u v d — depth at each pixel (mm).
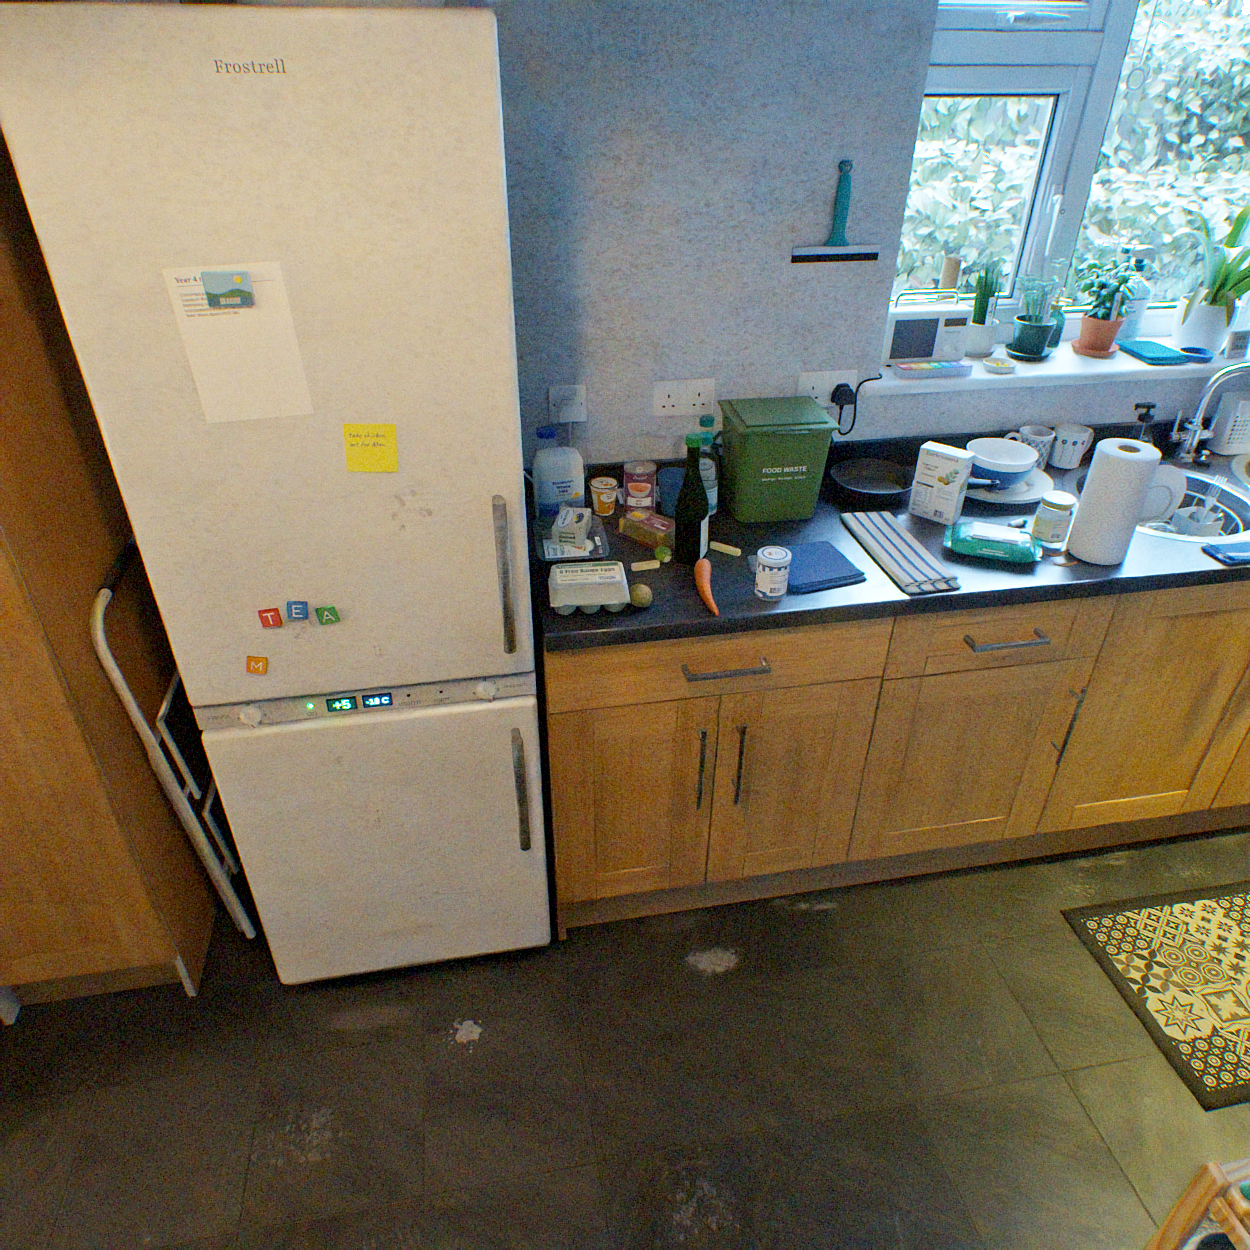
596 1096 1849
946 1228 1649
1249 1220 1158
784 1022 1991
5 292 1467
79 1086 1858
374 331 1267
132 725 1815
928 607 1769
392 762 1689
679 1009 2015
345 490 1385
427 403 1336
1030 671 1946
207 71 1073
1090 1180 1720
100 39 1038
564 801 1895
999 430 2302
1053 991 2061
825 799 2044
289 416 1309
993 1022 1995
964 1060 1920
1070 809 2232
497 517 1392
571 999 2034
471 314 1280
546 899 1978
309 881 1814
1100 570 1850
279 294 1218
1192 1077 1890
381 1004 2020
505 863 1891
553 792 1876
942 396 2219
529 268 1877
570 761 1838
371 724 1633
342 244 1200
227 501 1360
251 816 1696
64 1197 1681
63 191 1110
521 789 1705
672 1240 1629
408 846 1813
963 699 1953
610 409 2077
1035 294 2225
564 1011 2009
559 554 1780
